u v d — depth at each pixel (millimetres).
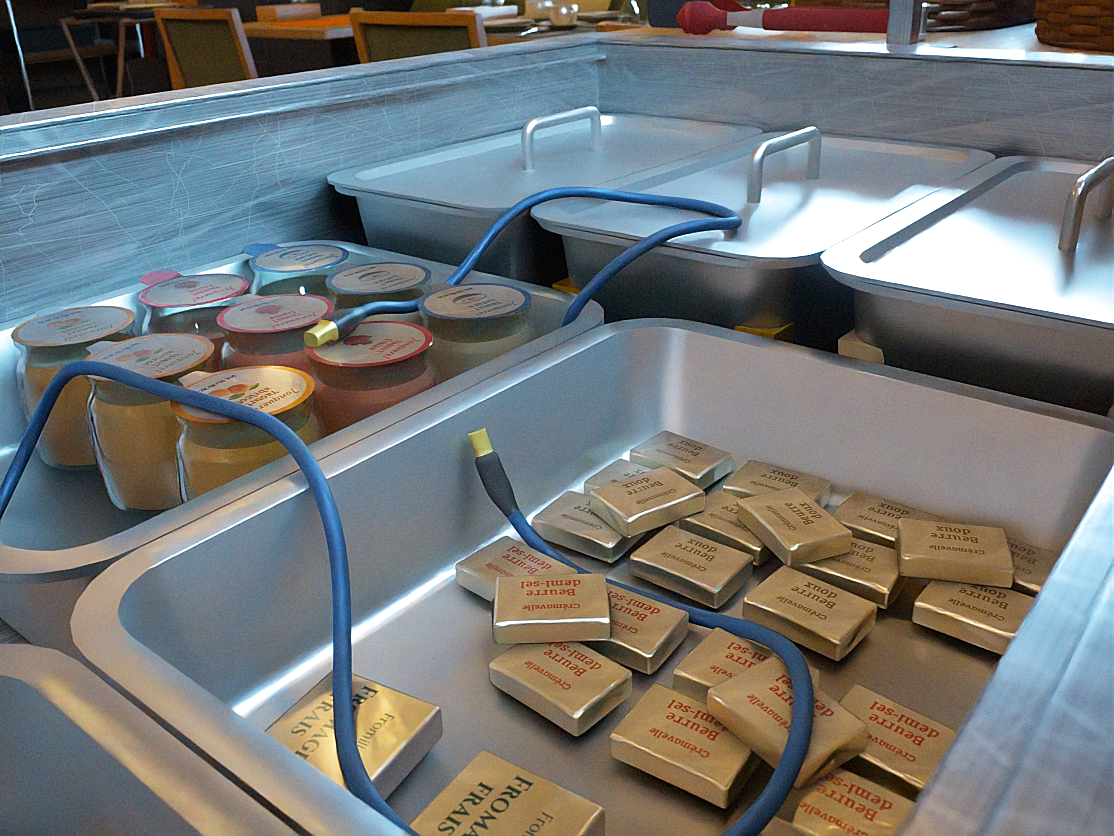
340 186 640
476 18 2452
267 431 373
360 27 2704
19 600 347
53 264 542
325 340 452
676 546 408
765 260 469
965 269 466
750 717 303
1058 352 409
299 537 355
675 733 311
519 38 2701
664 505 418
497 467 412
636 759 309
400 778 306
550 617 350
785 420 467
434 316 492
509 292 523
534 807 282
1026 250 492
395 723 314
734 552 402
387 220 644
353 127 680
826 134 756
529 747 324
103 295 564
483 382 437
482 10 3089
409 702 323
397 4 4338
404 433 393
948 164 681
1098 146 648
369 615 384
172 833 226
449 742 327
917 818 109
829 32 919
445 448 407
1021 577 381
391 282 544
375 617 386
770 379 467
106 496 482
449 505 413
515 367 451
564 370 460
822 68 747
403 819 298
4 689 267
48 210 532
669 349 496
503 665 343
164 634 316
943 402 418
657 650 350
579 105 866
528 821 277
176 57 3361
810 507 413
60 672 266
